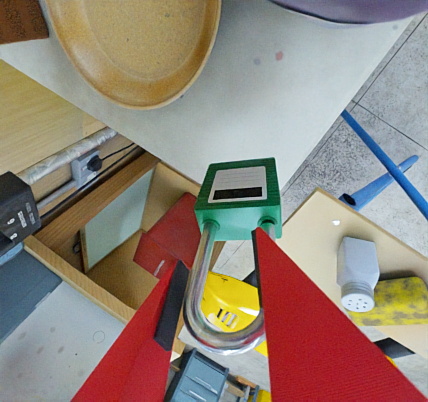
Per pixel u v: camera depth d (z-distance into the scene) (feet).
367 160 3.240
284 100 0.520
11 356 1.679
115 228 4.149
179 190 4.138
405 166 2.233
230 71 0.530
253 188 0.353
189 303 0.235
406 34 2.320
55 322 1.956
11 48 0.764
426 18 2.178
